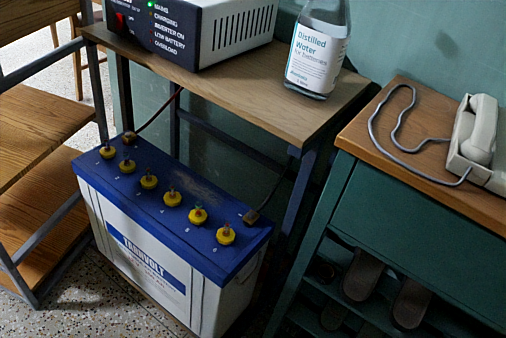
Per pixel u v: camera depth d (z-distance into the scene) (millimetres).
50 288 1100
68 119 1041
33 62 770
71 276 1163
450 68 645
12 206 1036
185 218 791
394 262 572
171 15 596
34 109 1057
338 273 986
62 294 1110
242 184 1208
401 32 667
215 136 1103
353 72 753
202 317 880
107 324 1063
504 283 462
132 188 834
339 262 787
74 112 1071
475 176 452
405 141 519
